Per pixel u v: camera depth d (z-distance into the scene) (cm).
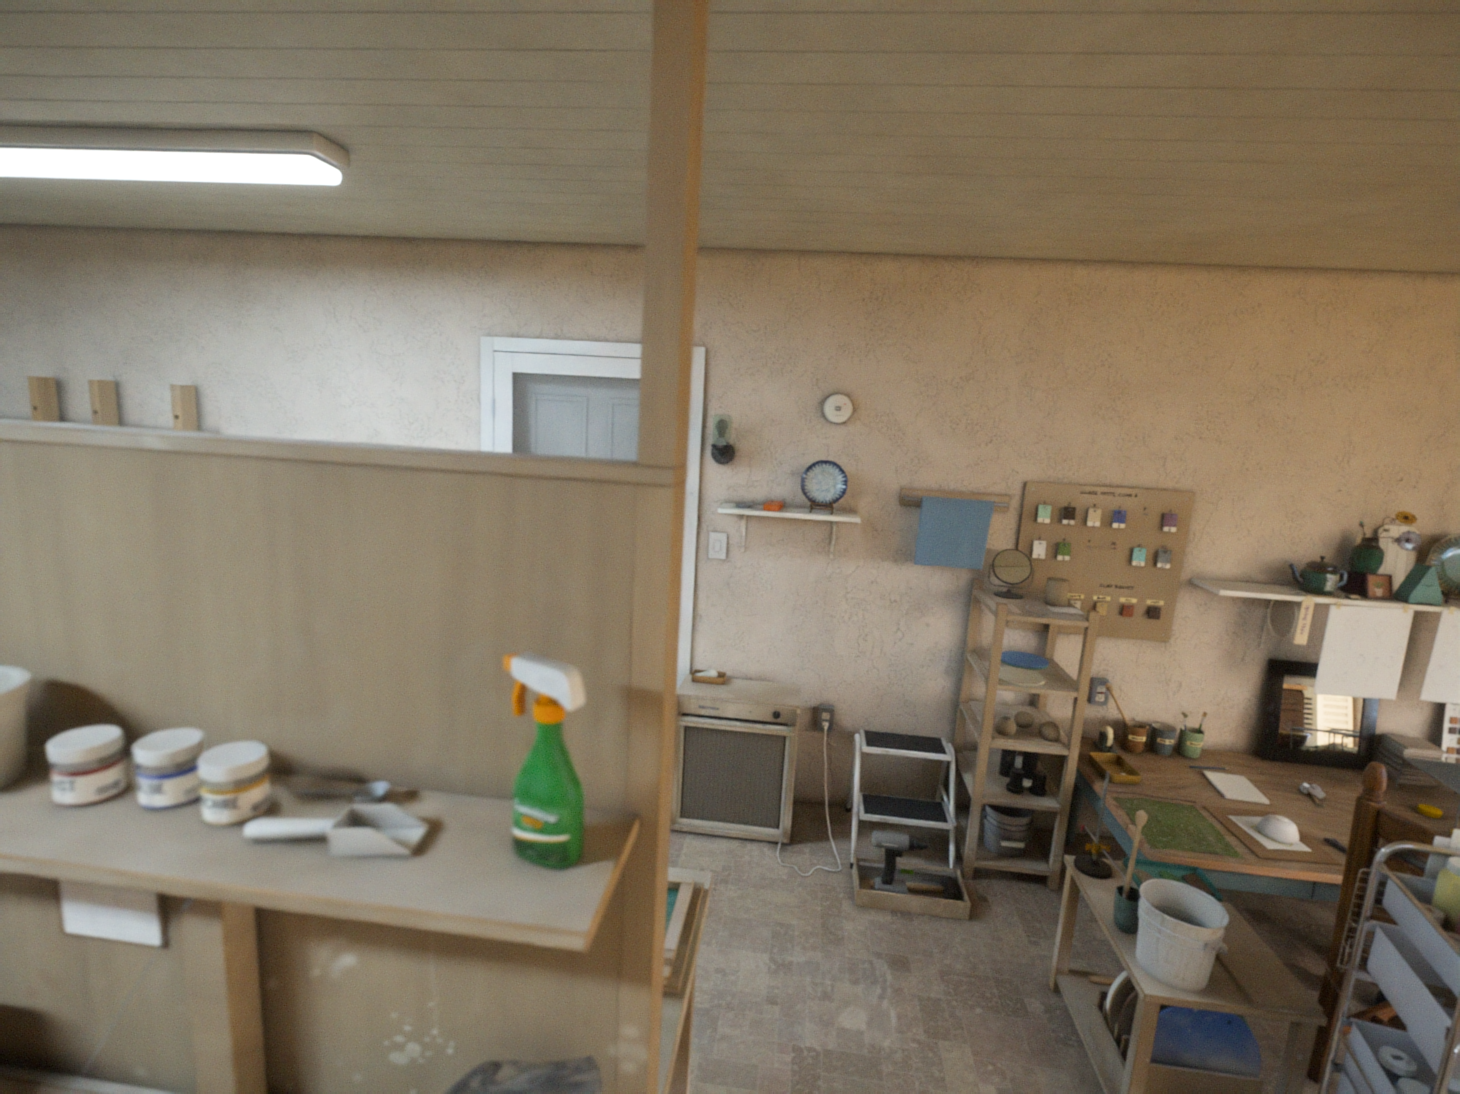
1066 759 291.0
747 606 342.2
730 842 319.5
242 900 74.7
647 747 90.5
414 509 88.6
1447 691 290.9
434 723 93.3
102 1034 108.7
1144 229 249.7
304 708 95.1
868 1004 235.2
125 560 94.4
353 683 93.7
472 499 87.5
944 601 331.2
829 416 318.6
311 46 151.3
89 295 353.1
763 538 335.7
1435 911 157.5
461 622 90.5
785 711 313.3
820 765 351.8
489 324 333.2
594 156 208.2
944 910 278.5
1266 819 257.1
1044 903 290.5
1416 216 219.4
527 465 85.6
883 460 323.5
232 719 96.7
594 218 277.4
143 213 312.5
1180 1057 195.5
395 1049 103.0
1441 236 238.1
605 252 321.7
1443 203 206.6
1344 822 269.9
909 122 172.1
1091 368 307.3
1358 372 296.0
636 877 93.8
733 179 221.6
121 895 103.3
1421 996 151.6
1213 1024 194.3
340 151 212.1
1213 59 135.8
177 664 96.2
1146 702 328.9
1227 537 312.6
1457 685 290.0
